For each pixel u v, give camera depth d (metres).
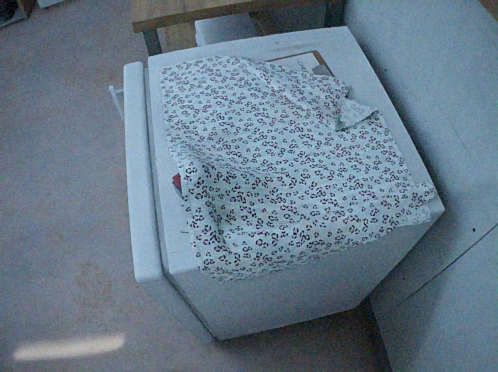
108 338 1.376
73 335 1.376
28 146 1.840
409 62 0.776
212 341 1.376
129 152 0.767
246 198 0.682
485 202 0.619
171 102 0.820
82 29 2.316
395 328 1.138
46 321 1.399
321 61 0.878
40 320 1.400
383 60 0.892
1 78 2.130
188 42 1.772
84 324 1.400
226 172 0.659
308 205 0.693
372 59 0.949
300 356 1.344
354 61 0.883
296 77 0.836
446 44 0.629
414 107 0.803
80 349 1.349
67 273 1.505
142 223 0.688
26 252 1.549
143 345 1.366
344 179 0.717
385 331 1.230
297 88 0.809
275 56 0.892
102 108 1.947
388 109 0.808
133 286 1.481
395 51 0.823
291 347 1.361
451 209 0.736
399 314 1.092
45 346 1.347
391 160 0.738
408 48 0.765
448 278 0.786
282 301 0.996
